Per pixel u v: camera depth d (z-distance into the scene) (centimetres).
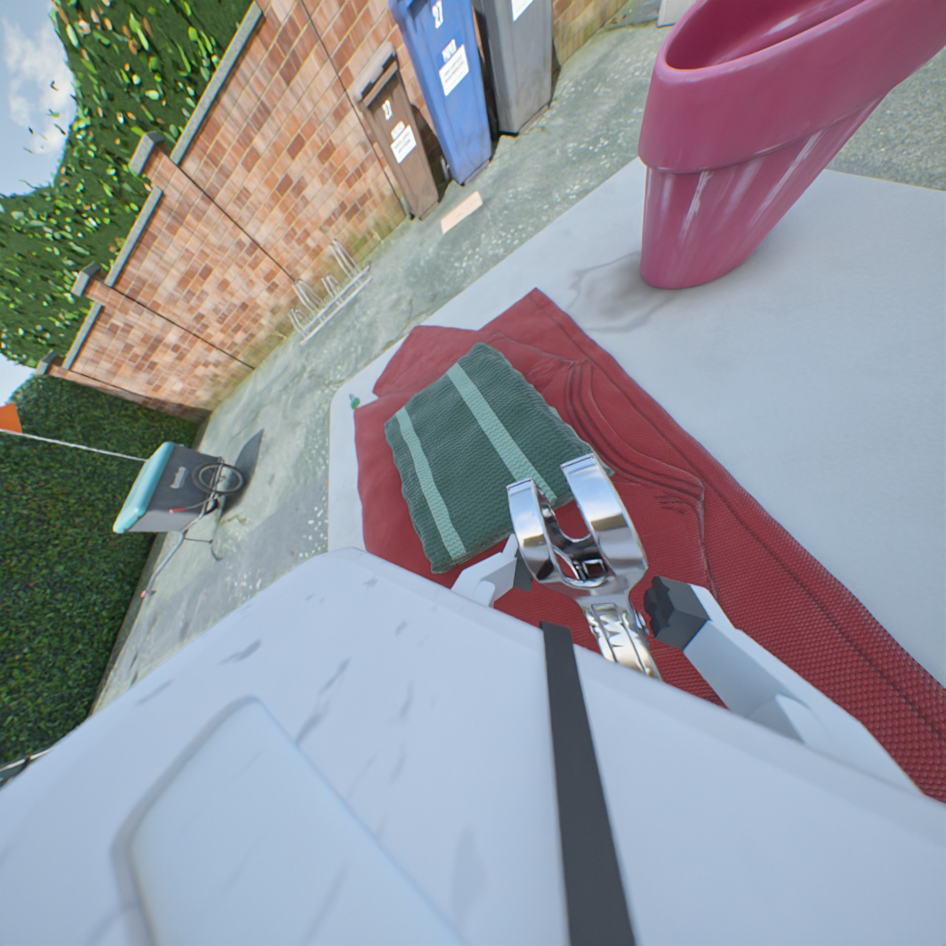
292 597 5.7
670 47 13.2
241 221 244.0
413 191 226.4
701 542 13.8
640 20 180.0
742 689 5.4
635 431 17.8
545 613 16.3
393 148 199.5
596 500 5.9
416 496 20.4
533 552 6.7
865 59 9.1
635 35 174.6
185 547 257.2
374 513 24.8
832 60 9.2
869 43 8.8
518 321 27.7
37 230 233.9
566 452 15.5
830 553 12.0
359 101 174.7
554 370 22.6
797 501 13.1
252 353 358.5
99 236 248.0
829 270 15.9
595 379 20.5
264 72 182.1
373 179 244.3
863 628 10.5
